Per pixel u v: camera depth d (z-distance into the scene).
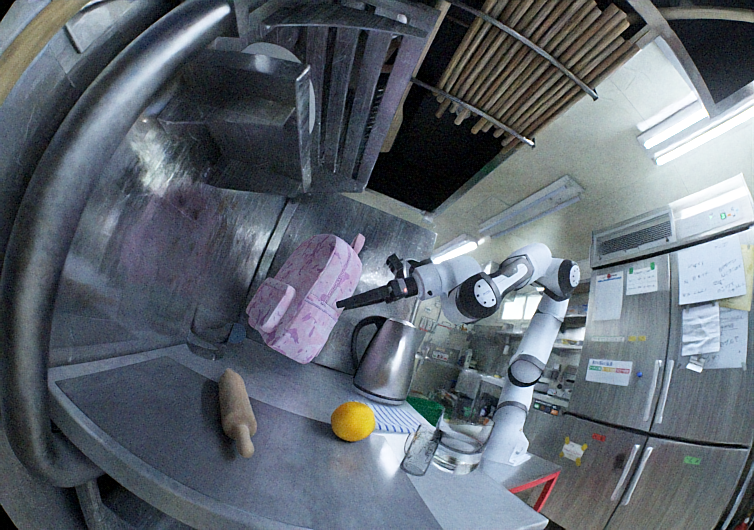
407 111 1.402
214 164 0.368
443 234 3.183
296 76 0.194
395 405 0.629
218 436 0.207
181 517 0.090
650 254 0.925
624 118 0.844
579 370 1.167
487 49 0.592
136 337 0.272
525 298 3.312
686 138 0.594
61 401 0.077
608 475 0.627
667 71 0.436
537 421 1.640
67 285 0.127
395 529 0.150
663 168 0.914
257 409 0.323
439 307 4.155
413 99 1.313
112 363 0.197
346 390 0.636
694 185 0.805
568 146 1.252
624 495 0.470
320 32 0.381
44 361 0.062
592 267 1.353
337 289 0.572
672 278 0.741
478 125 0.923
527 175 1.674
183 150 0.271
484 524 0.166
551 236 2.291
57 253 0.077
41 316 0.063
